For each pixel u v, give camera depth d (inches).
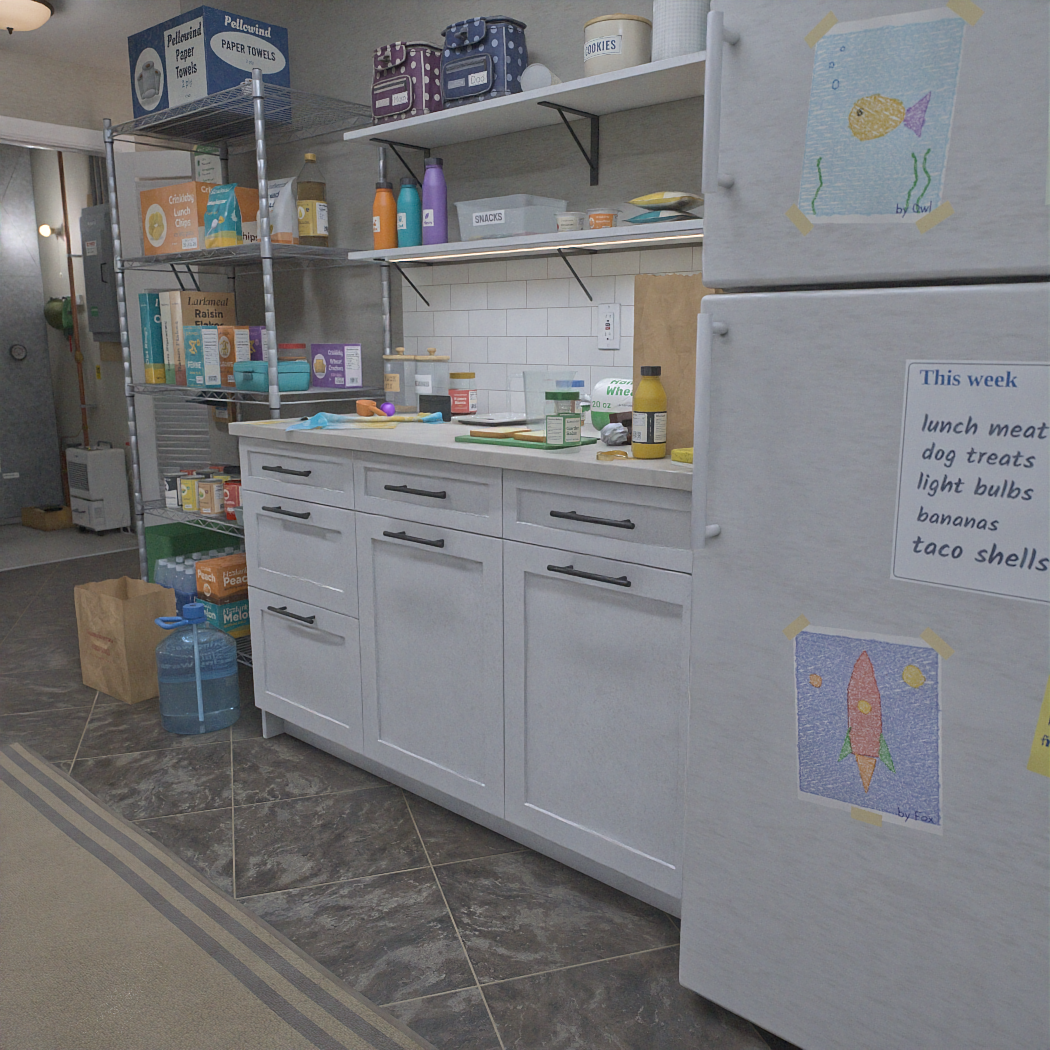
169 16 155.89
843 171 48.94
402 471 84.24
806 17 49.08
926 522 48.72
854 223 48.98
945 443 47.52
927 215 46.51
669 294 70.55
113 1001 65.21
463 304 108.72
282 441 96.02
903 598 50.15
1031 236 43.66
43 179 231.11
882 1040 54.77
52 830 87.87
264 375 107.18
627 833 73.18
